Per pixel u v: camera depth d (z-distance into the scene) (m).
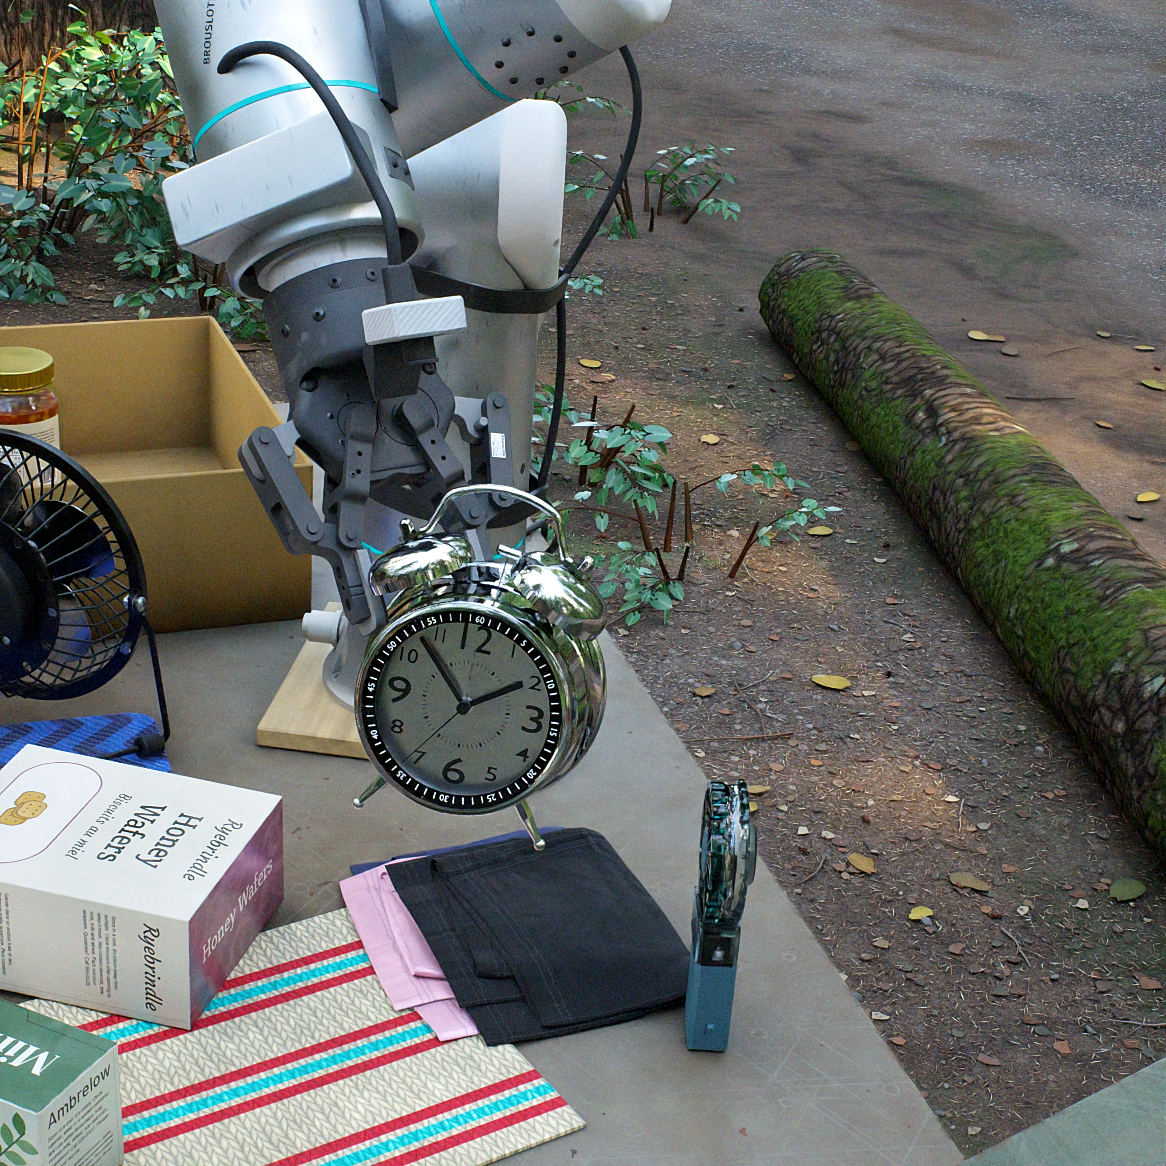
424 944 1.245
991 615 3.822
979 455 4.072
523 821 0.992
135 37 5.770
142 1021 1.181
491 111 1.105
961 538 3.950
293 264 1.004
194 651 1.591
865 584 4.061
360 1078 1.149
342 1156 1.091
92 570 1.418
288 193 0.970
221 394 1.875
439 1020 1.193
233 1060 1.156
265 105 0.995
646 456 4.075
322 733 1.460
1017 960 2.953
